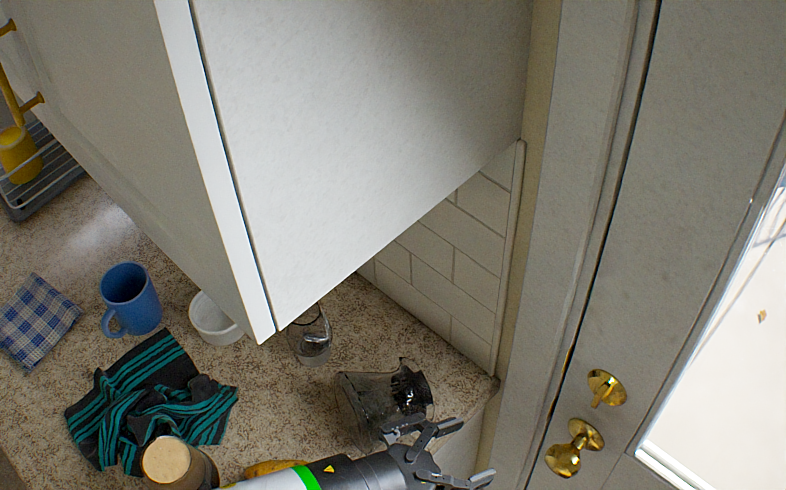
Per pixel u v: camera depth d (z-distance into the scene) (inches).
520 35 24.06
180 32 14.12
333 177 20.82
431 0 19.52
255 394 41.75
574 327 33.39
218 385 41.82
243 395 41.72
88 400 41.43
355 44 18.31
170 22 13.78
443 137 24.05
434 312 42.30
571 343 34.38
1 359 43.31
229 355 43.44
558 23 23.31
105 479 38.20
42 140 56.62
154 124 17.47
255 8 15.18
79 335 44.50
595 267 29.94
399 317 44.82
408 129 22.28
